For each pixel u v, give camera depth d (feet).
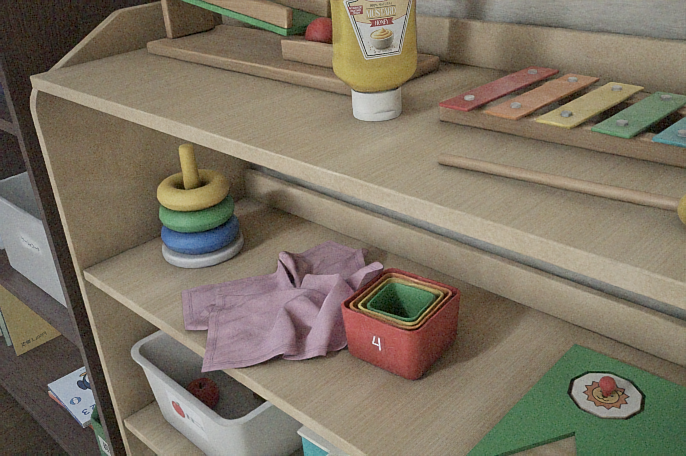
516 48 2.193
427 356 2.228
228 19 3.154
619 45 1.964
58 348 5.337
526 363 2.273
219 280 2.870
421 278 2.403
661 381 2.107
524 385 2.180
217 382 3.602
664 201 1.275
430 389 2.193
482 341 2.392
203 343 2.489
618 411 2.006
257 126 1.932
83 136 2.864
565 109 1.682
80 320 3.336
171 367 3.405
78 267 3.015
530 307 2.552
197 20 2.893
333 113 1.989
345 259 2.841
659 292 1.142
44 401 4.795
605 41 1.988
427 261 2.836
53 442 4.845
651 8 1.933
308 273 2.846
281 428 2.989
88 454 4.320
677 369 2.199
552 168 1.541
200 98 2.214
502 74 2.228
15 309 5.167
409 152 1.683
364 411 2.124
